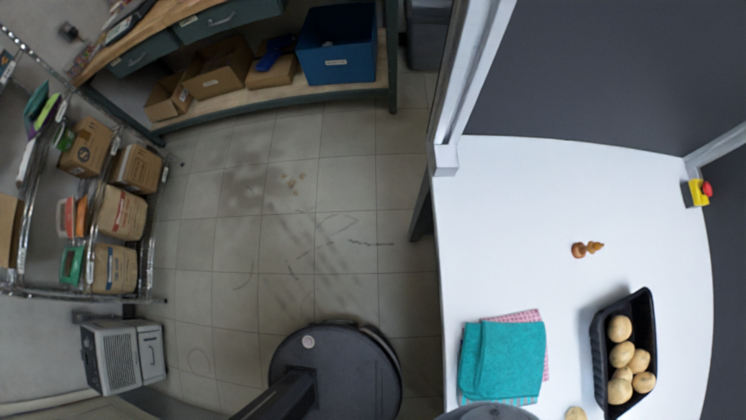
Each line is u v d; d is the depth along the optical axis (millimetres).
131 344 783
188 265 1171
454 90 253
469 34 177
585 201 387
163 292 1133
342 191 1253
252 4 589
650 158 412
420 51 1272
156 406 814
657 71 194
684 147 363
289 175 1278
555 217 381
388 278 1157
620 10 136
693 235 367
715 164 315
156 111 1076
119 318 958
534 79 270
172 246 1196
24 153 267
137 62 629
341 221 1219
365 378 818
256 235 1207
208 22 593
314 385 795
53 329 460
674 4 91
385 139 1317
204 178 1289
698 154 354
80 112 644
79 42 463
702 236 365
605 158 408
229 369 1047
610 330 310
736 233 259
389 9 709
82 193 692
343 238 1200
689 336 311
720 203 312
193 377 1024
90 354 545
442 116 302
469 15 158
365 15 1110
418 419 999
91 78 621
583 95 285
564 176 398
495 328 318
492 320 335
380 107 1367
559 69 245
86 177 704
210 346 1072
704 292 332
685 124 281
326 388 808
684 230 371
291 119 1361
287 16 1174
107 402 612
